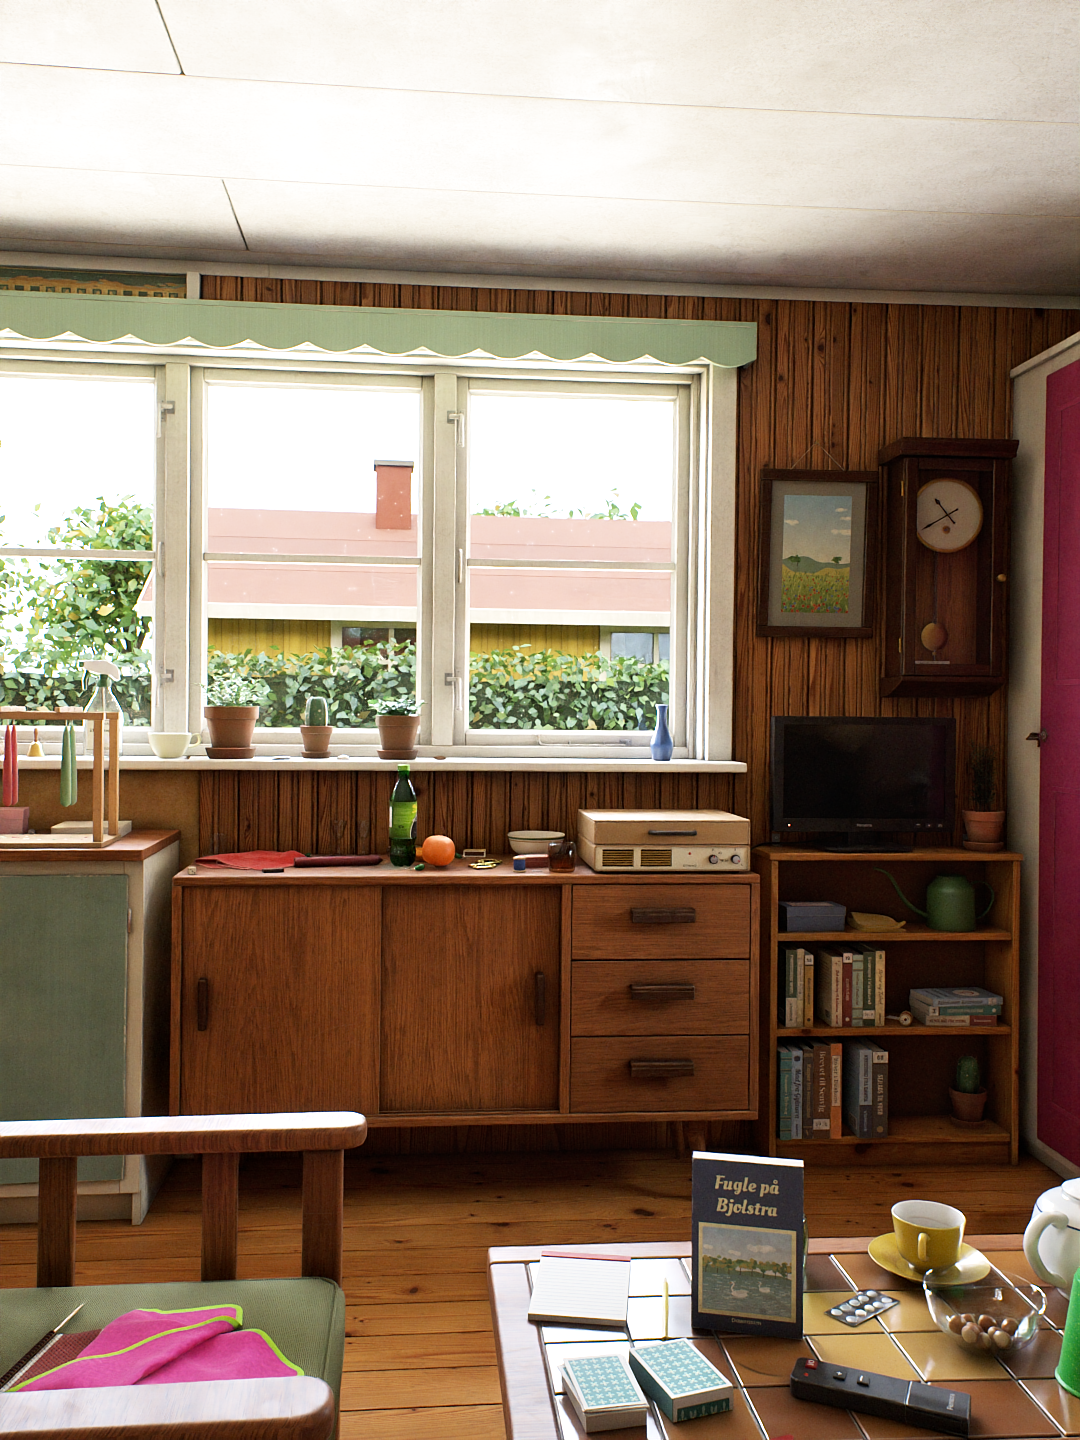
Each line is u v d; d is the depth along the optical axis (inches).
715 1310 51.66
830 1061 117.54
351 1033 104.84
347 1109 104.86
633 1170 116.77
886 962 124.23
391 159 95.94
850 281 122.09
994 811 123.08
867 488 122.87
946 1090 124.91
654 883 106.70
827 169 97.08
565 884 106.00
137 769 113.37
